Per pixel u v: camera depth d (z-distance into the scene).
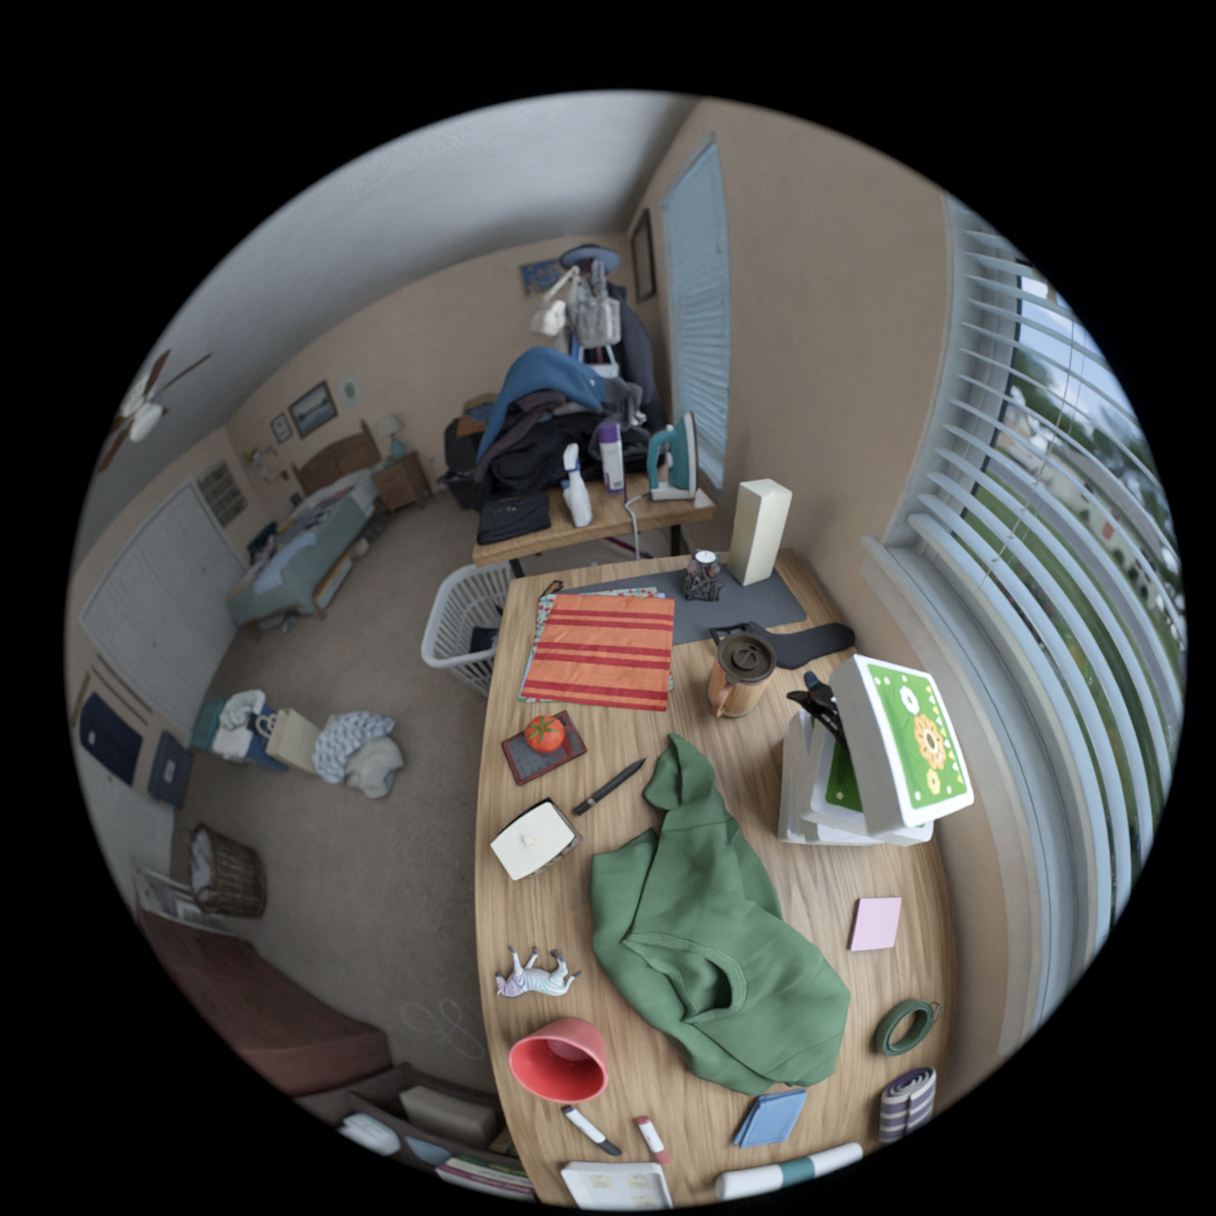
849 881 0.310
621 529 0.923
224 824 0.892
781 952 0.238
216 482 1.518
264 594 1.630
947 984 0.141
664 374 1.654
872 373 0.322
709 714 0.494
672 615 0.621
